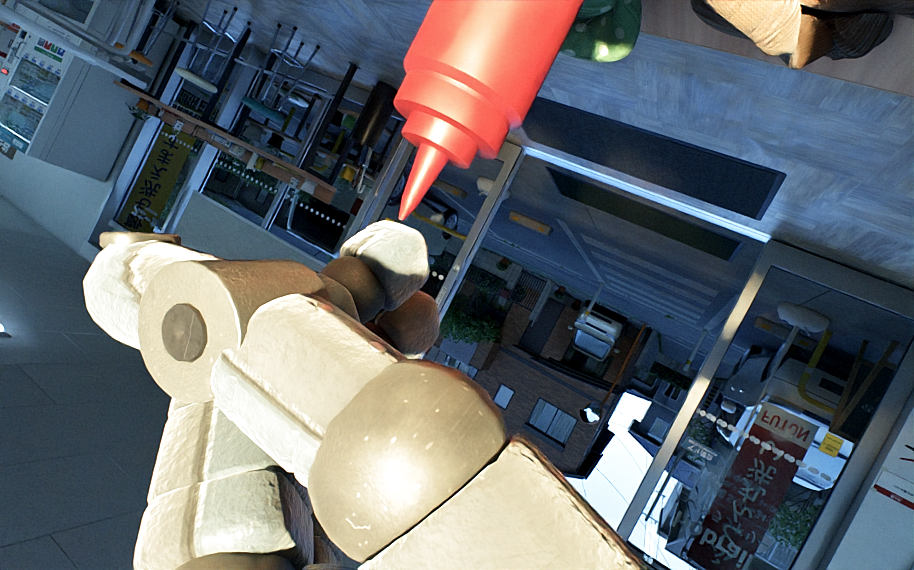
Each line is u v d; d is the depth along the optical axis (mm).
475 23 186
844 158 1883
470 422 53
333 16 3026
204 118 4263
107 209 5234
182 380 62
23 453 2289
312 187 4021
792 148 1989
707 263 4417
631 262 6217
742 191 2589
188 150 5871
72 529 2030
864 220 2273
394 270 105
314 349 57
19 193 5761
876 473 2664
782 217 2681
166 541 60
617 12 331
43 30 1607
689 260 4633
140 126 5187
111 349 3614
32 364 2979
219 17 4372
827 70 326
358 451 50
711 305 6415
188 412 74
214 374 59
